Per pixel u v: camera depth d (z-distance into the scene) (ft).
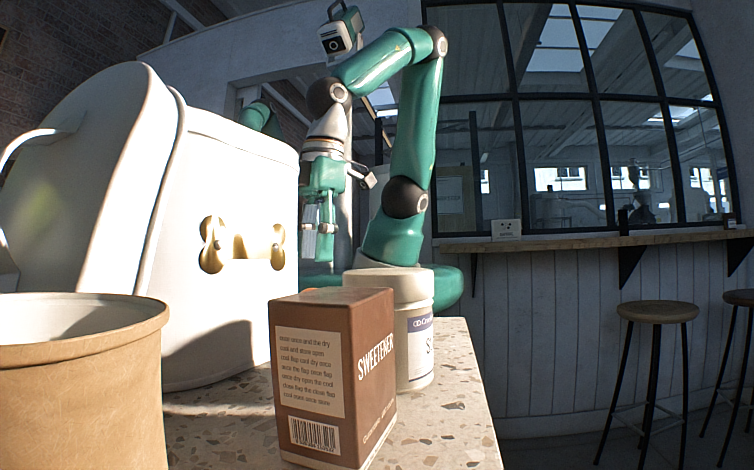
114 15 5.493
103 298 0.280
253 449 0.448
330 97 1.406
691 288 4.177
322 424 0.409
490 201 27.869
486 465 0.414
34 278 0.333
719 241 4.134
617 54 12.485
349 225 2.631
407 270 0.809
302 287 2.136
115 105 0.500
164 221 0.652
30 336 0.207
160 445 0.196
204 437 0.459
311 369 0.420
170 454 0.387
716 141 15.937
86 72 5.074
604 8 10.664
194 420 0.511
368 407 0.440
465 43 12.850
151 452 0.177
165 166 0.534
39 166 0.460
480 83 16.462
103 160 0.426
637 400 4.169
